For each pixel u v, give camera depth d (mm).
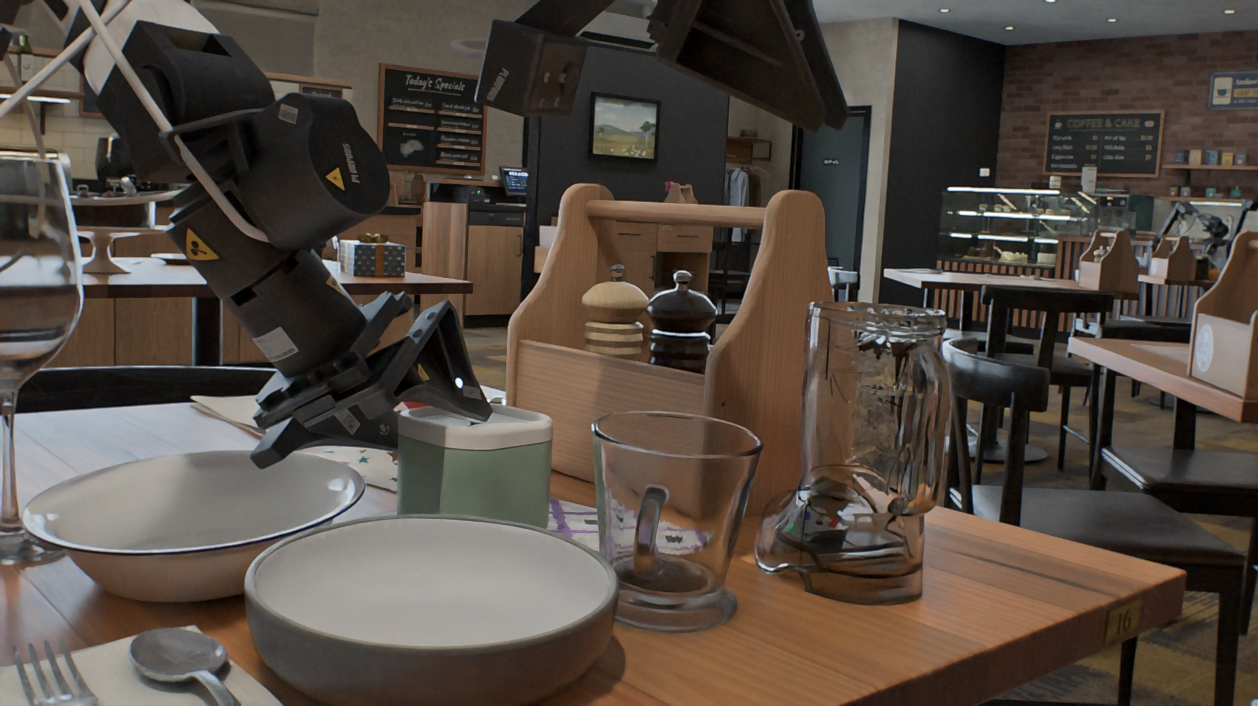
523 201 9592
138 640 522
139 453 943
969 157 12867
